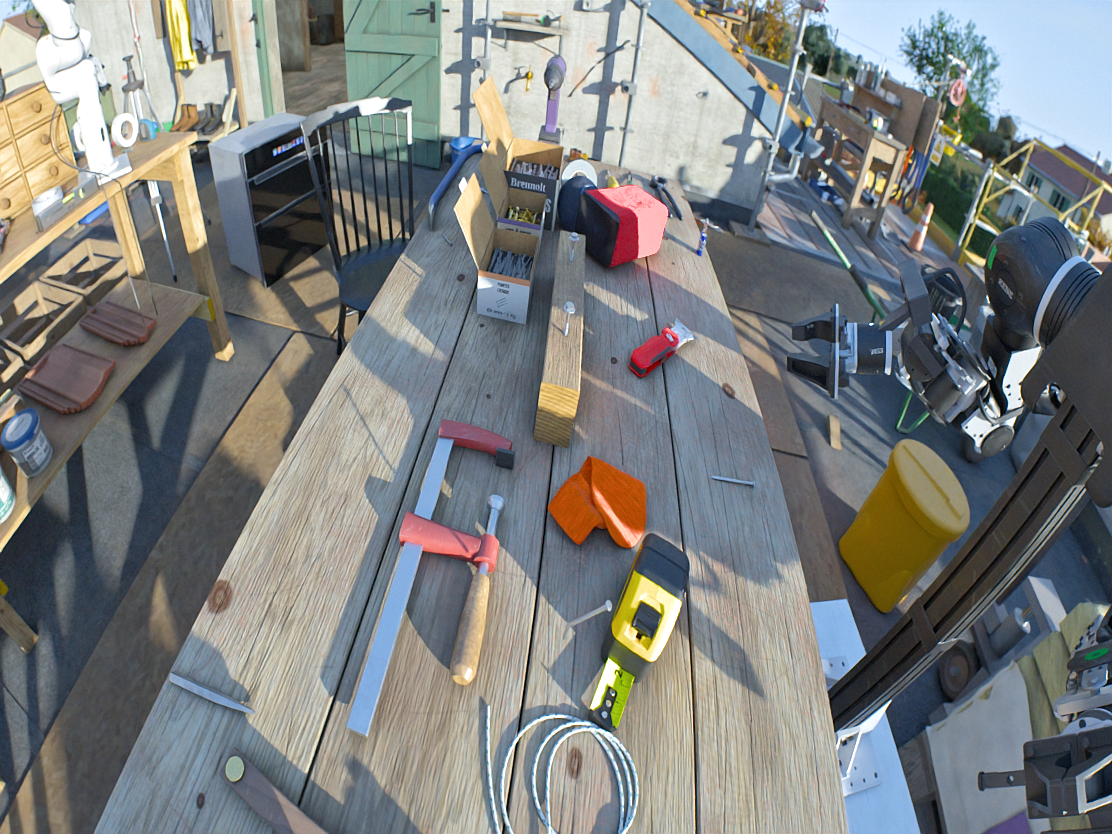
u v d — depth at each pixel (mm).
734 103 2912
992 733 597
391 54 3325
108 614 1158
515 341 729
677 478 556
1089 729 114
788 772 315
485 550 456
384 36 3246
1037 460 288
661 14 2769
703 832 294
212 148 2175
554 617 434
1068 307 245
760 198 3042
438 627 424
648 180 1284
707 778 324
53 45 959
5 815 702
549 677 394
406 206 3137
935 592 420
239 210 2260
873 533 1244
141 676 1051
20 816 712
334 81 6125
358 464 553
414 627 423
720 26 2760
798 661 385
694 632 418
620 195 904
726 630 416
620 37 2950
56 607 1130
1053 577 1142
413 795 323
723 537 493
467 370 678
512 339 732
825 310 2566
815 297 2670
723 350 740
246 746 332
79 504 1403
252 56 3710
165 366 1953
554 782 332
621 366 699
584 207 902
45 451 1126
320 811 307
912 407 1962
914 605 448
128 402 1780
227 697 352
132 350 1531
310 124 1496
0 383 1396
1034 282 286
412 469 559
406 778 331
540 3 2988
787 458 1711
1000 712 592
